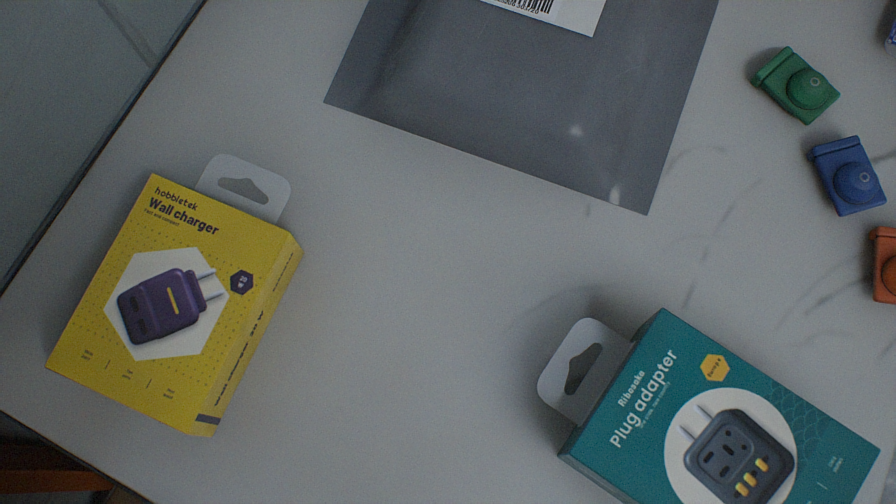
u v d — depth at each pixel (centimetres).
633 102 49.7
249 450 46.0
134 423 46.5
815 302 47.7
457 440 46.0
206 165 50.4
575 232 49.0
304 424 46.4
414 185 49.9
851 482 39.6
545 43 47.2
